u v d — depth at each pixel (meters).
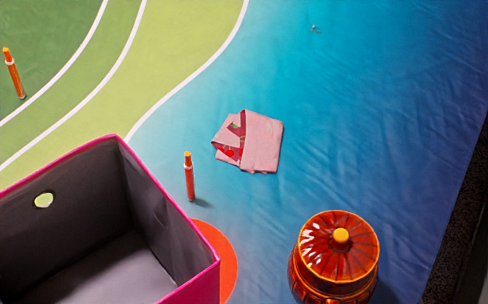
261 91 1.480
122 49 1.554
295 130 1.417
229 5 1.642
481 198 2.290
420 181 1.342
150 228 1.142
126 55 1.543
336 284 1.058
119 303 1.179
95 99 1.466
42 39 1.574
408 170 1.358
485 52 1.552
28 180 1.010
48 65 1.525
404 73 1.512
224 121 1.431
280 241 1.263
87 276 1.206
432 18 1.617
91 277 1.205
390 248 1.255
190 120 1.432
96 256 1.227
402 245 1.259
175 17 1.617
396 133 1.413
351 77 1.505
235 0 1.652
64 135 1.408
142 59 1.536
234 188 1.332
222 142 1.386
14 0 1.653
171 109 1.450
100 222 1.188
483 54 1.548
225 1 1.650
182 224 0.996
